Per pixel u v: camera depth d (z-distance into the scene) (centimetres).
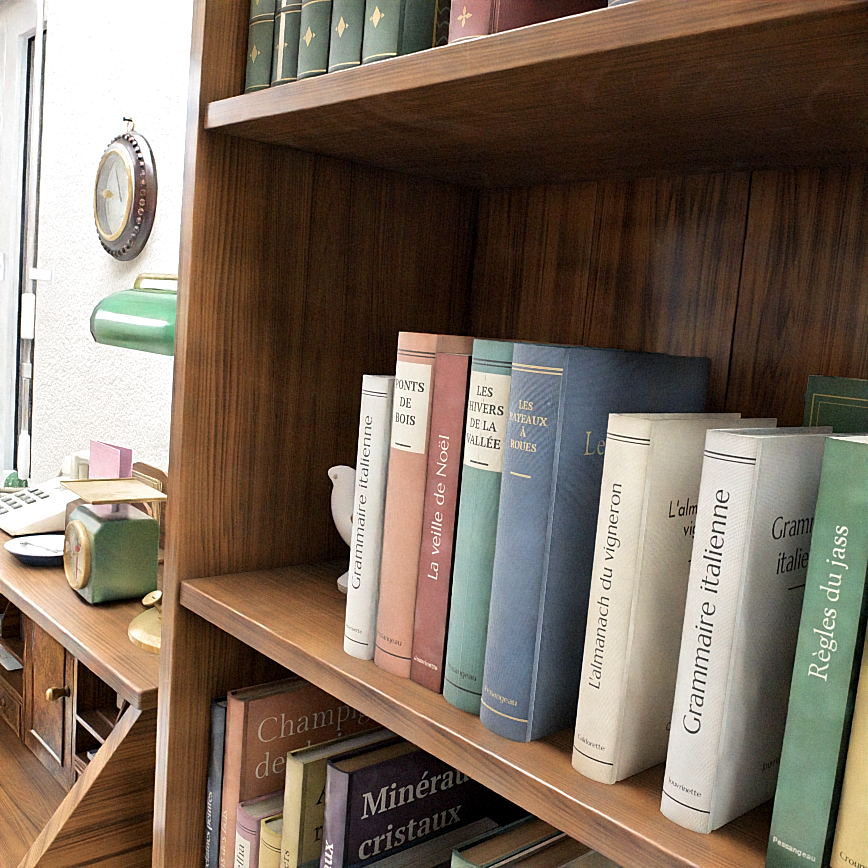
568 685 52.8
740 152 63.0
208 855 78.5
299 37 66.3
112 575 112.1
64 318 183.0
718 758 42.4
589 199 81.0
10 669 151.5
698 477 48.1
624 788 46.7
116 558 112.1
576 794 45.7
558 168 75.6
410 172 84.1
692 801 43.0
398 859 67.0
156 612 105.9
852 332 64.2
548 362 48.7
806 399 55.3
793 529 44.0
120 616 109.0
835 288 65.0
